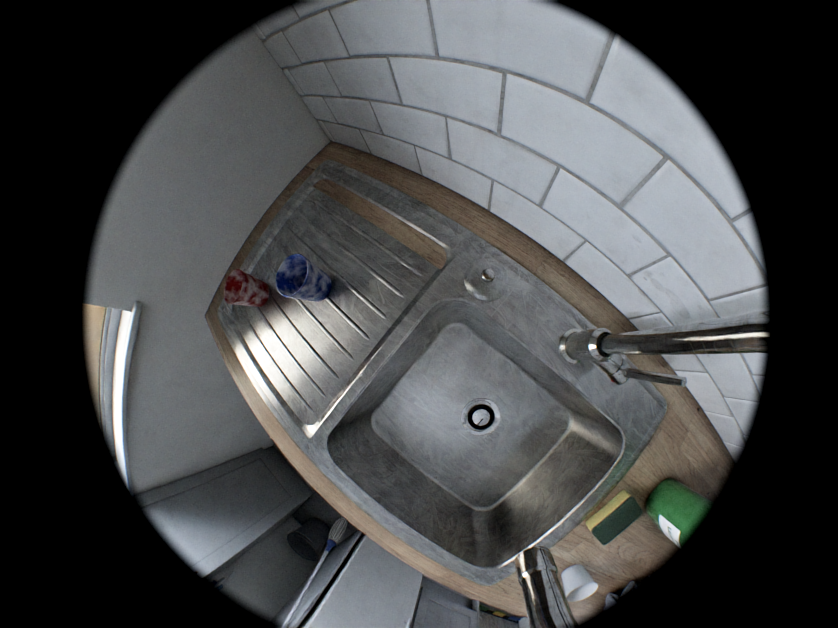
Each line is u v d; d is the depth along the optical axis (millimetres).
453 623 599
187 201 255
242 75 170
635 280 202
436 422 465
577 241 240
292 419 343
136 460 293
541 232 283
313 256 388
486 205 324
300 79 230
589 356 216
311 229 400
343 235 382
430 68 140
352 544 944
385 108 235
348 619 435
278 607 463
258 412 362
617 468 234
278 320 383
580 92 88
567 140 135
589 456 301
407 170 376
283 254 404
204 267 376
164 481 439
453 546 279
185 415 497
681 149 63
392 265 354
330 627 353
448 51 112
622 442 244
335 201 400
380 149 357
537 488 351
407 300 341
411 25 94
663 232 126
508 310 307
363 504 298
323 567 822
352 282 363
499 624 669
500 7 54
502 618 735
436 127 226
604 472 245
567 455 355
